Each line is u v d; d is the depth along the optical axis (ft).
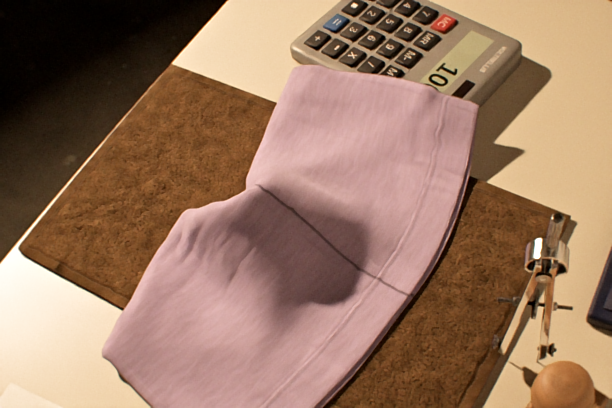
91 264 2.001
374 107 2.101
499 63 2.123
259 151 2.078
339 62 2.205
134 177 2.125
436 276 1.883
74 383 1.853
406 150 2.050
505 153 2.054
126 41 5.941
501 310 1.821
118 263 1.995
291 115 2.127
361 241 1.900
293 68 2.202
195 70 2.314
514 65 2.163
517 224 1.930
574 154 2.030
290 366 1.791
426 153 2.037
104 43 5.958
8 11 6.285
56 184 5.326
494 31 2.188
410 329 1.822
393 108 2.082
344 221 1.895
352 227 1.900
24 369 1.885
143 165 2.142
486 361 1.763
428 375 1.761
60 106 5.682
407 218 1.957
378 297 1.858
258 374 1.790
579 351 1.761
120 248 2.017
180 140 2.172
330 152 2.057
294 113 2.129
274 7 2.412
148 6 6.111
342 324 1.833
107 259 2.004
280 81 2.257
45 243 2.049
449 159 2.018
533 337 1.791
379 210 1.966
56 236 2.056
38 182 5.352
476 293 1.850
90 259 2.009
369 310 1.844
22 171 5.417
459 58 2.150
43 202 5.261
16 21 6.210
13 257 2.052
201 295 1.895
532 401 1.510
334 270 1.883
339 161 2.038
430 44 2.185
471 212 1.961
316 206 1.877
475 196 1.983
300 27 2.357
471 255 1.901
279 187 1.858
